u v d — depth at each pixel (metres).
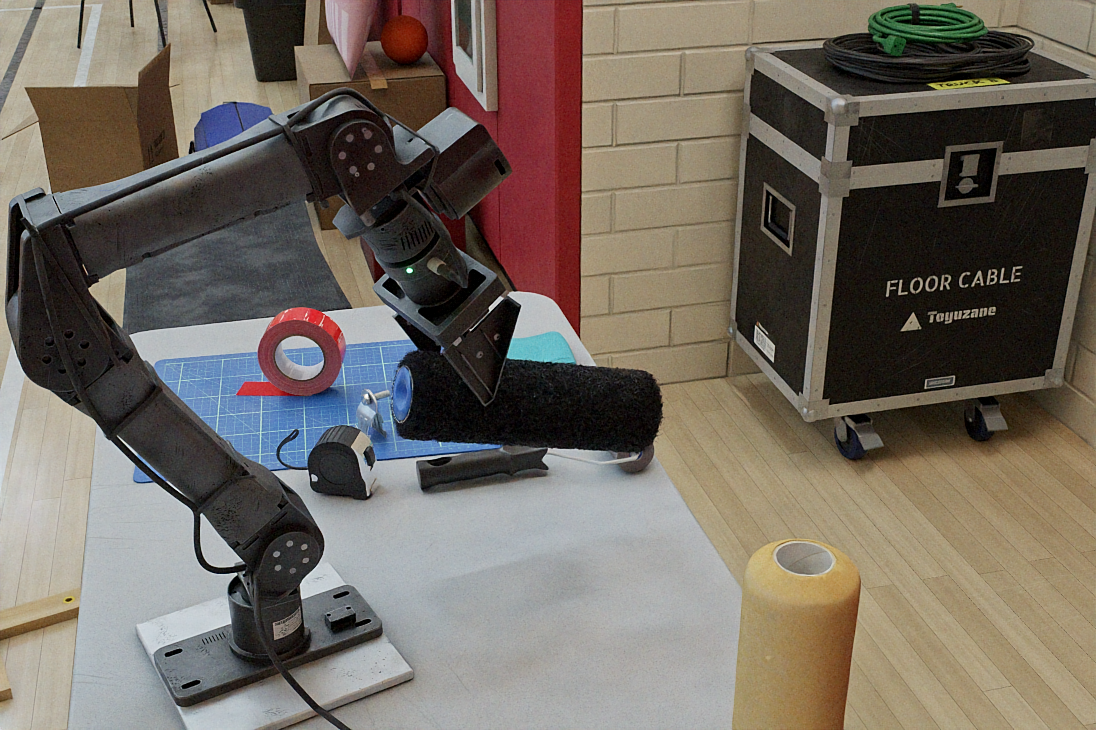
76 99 4.087
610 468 1.442
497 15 3.274
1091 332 2.878
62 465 2.878
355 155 0.966
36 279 0.894
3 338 3.454
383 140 0.971
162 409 0.994
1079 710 2.167
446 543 1.315
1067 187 2.652
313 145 0.958
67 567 2.539
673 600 1.231
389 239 1.020
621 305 3.074
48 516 2.698
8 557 2.569
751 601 0.894
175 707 1.097
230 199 0.949
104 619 1.209
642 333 3.121
